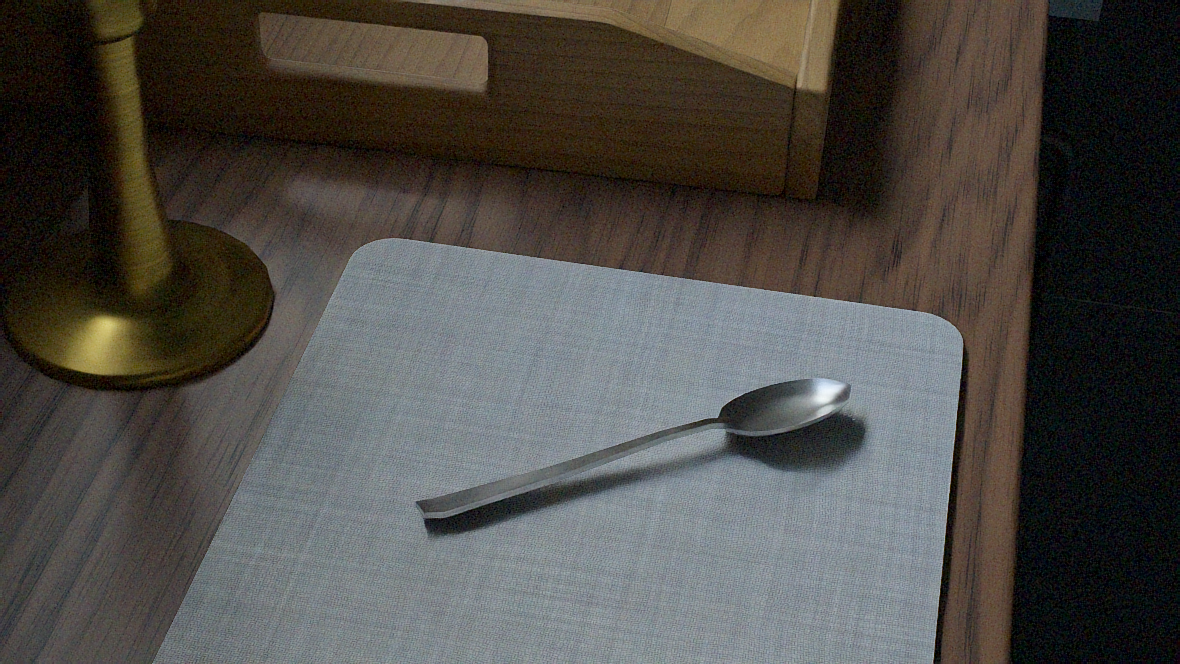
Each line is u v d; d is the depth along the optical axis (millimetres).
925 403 632
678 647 552
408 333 651
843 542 585
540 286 672
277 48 769
